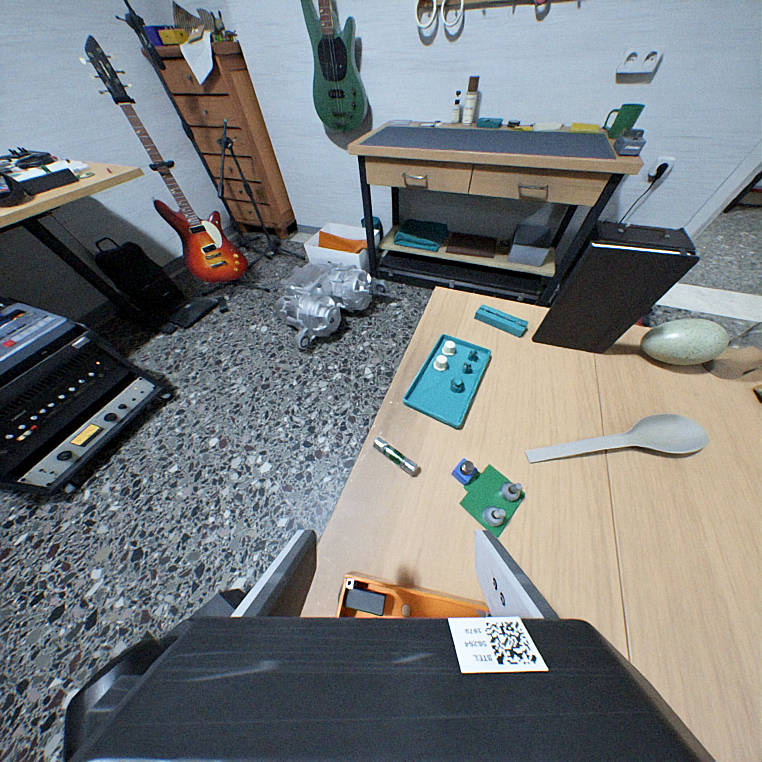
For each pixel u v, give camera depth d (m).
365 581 0.187
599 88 1.109
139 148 1.586
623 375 0.321
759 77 0.959
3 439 0.803
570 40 1.043
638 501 0.237
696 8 0.903
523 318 0.389
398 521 0.234
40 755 0.631
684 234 1.252
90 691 0.457
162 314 1.649
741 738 0.157
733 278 1.662
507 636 0.052
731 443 0.265
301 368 1.339
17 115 1.177
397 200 1.704
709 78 0.997
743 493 0.237
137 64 1.481
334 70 1.295
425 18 1.132
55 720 0.663
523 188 1.059
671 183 1.247
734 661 0.176
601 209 1.027
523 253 1.425
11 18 1.102
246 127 1.616
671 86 1.041
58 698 0.686
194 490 0.992
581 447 0.258
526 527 0.227
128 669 0.488
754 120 1.033
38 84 1.205
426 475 0.257
